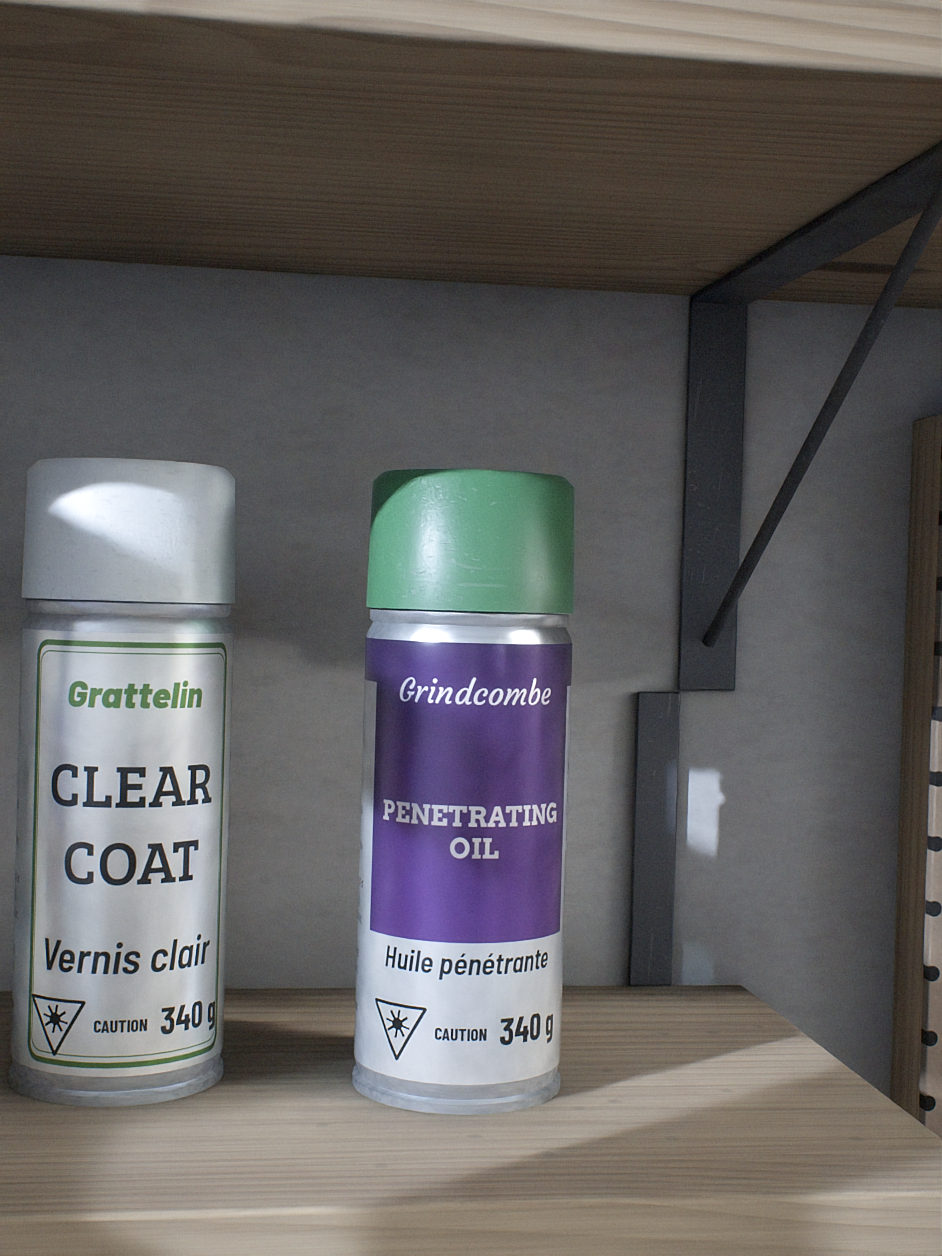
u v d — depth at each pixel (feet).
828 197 1.651
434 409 2.163
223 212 1.793
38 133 1.501
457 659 1.638
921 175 1.520
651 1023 2.020
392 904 1.668
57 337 2.088
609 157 1.523
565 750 1.714
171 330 2.109
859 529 2.255
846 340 2.245
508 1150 1.546
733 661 2.220
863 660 2.261
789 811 2.251
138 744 1.640
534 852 1.669
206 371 2.117
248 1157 1.508
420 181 1.631
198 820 1.682
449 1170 1.488
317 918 2.157
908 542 2.266
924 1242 1.474
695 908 2.234
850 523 2.253
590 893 2.212
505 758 1.648
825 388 2.242
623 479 2.203
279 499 2.135
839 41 1.259
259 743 2.140
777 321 2.230
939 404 2.268
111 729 1.634
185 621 1.666
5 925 2.098
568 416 2.190
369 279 2.145
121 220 1.848
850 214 1.678
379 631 1.693
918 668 2.218
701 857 2.234
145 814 1.645
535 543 1.658
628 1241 1.433
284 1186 1.438
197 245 1.971
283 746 2.145
